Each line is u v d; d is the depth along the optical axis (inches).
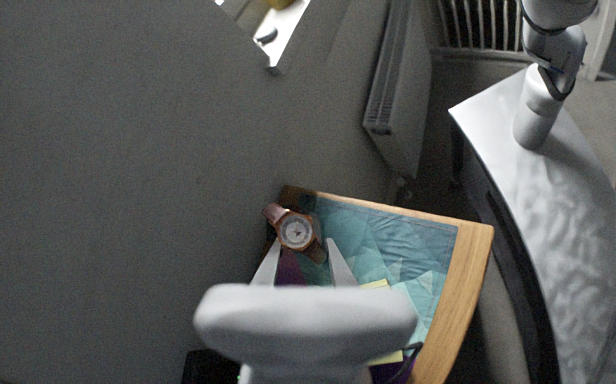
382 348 3.23
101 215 9.26
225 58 13.79
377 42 31.67
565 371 8.45
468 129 20.62
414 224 13.68
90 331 8.30
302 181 22.31
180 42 11.12
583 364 7.47
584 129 27.51
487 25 96.10
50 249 6.88
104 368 8.54
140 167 10.82
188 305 14.02
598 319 8.29
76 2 5.64
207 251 15.04
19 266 5.26
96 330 8.63
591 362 6.94
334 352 3.21
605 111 24.21
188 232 13.74
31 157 5.88
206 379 11.60
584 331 8.87
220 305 3.21
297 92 19.86
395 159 35.06
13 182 5.14
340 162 27.41
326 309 3.28
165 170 12.06
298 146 21.11
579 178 13.13
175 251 13.08
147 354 11.27
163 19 9.86
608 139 23.41
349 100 27.12
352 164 29.90
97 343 8.53
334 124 25.25
